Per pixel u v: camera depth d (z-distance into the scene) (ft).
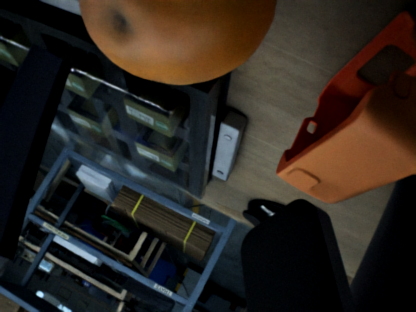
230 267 19.535
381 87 0.388
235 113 0.887
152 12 0.375
